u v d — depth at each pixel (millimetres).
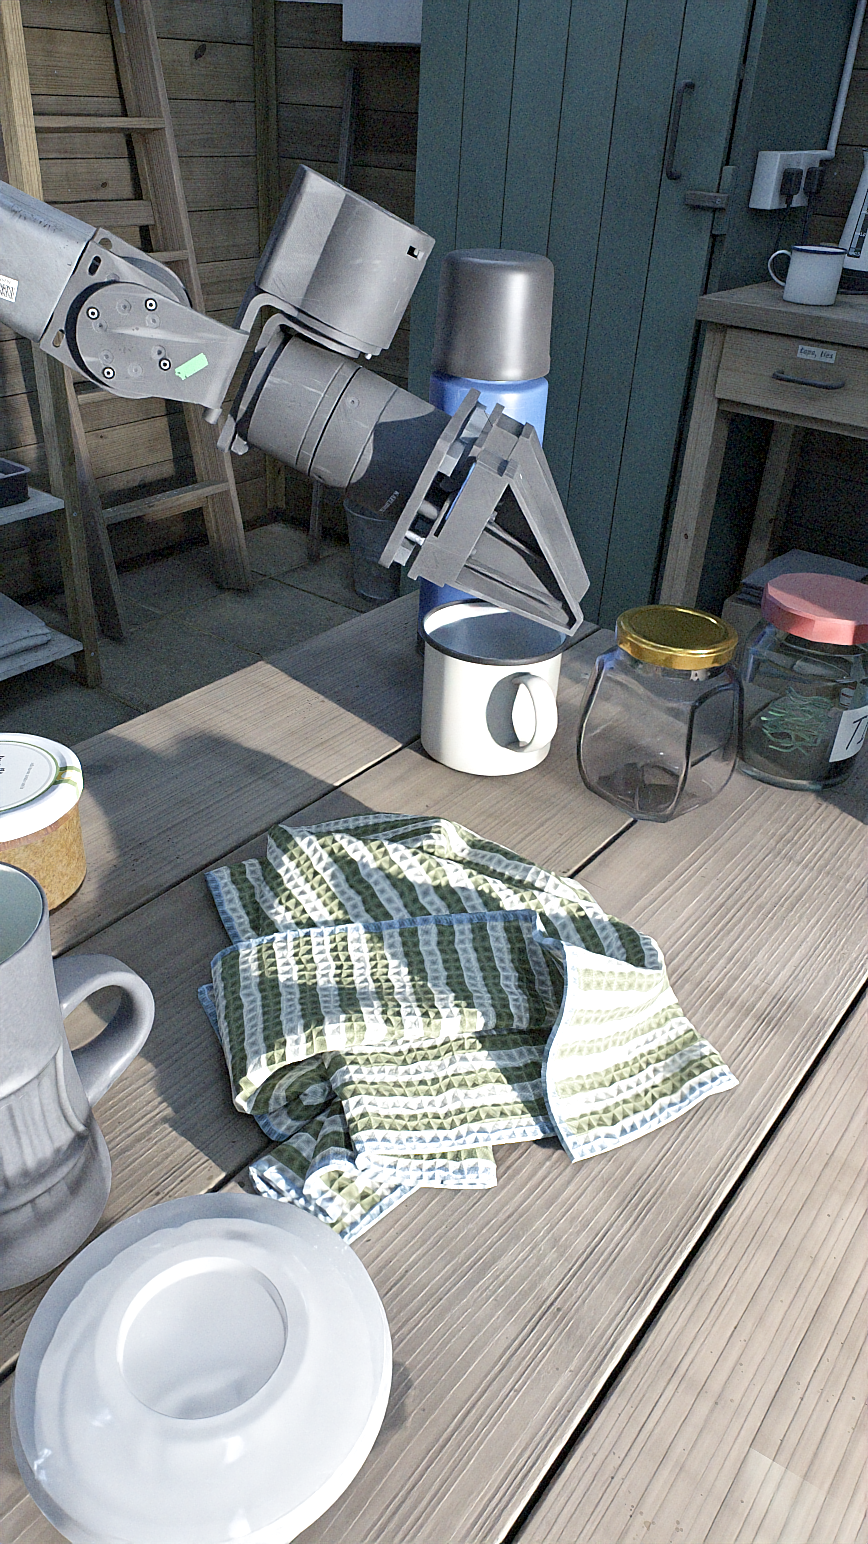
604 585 2250
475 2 1937
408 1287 377
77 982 367
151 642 2601
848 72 1960
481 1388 349
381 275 518
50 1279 373
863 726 645
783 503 2309
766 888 578
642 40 1793
